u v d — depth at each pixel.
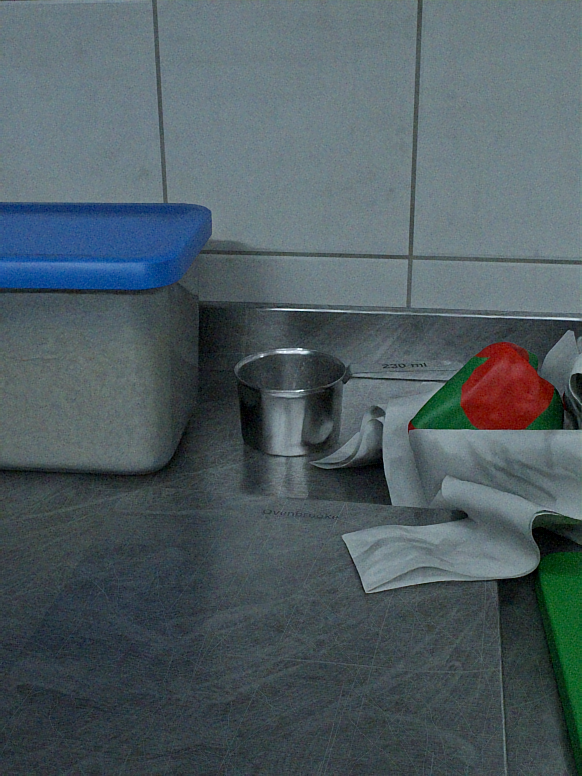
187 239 0.597
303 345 0.781
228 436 0.688
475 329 0.756
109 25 0.717
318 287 0.778
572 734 0.401
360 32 0.695
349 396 0.752
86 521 0.581
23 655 0.428
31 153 0.765
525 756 0.399
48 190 0.776
